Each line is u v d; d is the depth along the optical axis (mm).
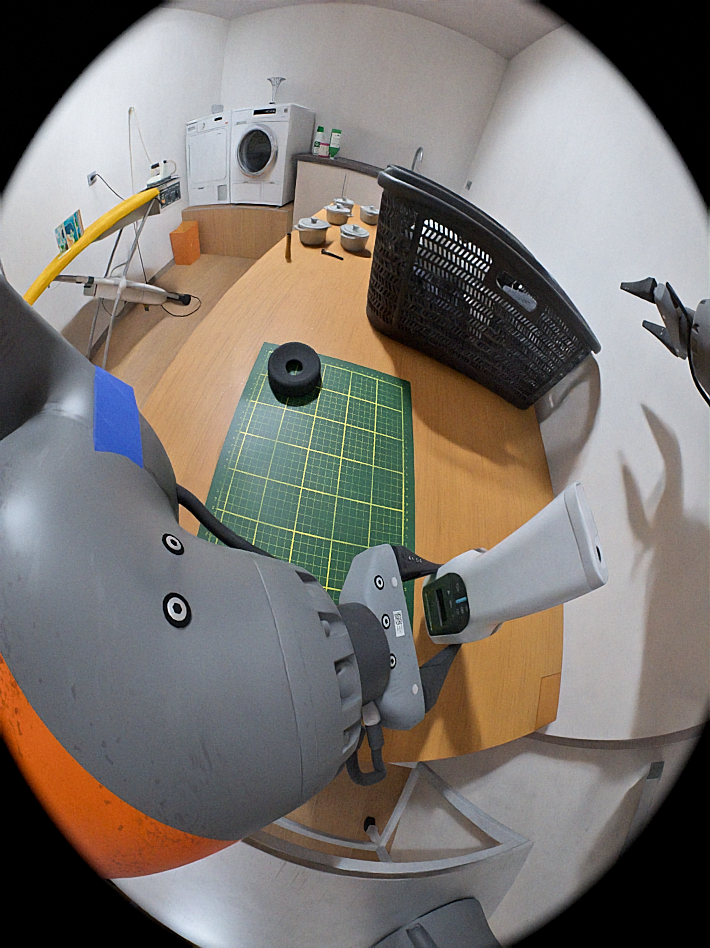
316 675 62
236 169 1262
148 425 75
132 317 1335
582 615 286
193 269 1725
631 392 239
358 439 365
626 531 228
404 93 943
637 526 202
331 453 345
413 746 208
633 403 234
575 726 185
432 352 482
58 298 534
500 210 844
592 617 259
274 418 347
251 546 122
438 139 1227
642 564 173
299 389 357
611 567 247
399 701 112
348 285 557
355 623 113
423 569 194
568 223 377
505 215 795
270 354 397
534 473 447
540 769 228
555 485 463
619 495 260
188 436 305
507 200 762
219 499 281
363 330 485
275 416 349
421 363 484
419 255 329
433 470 378
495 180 877
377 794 612
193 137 919
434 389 460
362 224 842
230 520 275
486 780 352
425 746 208
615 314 266
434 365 494
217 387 350
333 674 66
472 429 442
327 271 571
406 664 128
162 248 1467
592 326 351
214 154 1118
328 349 436
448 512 354
